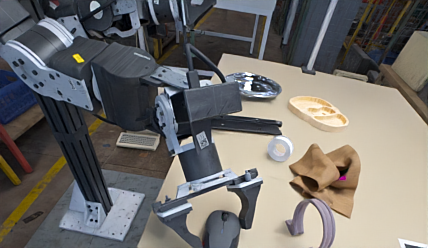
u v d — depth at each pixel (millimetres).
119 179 926
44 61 273
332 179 440
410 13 2335
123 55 263
